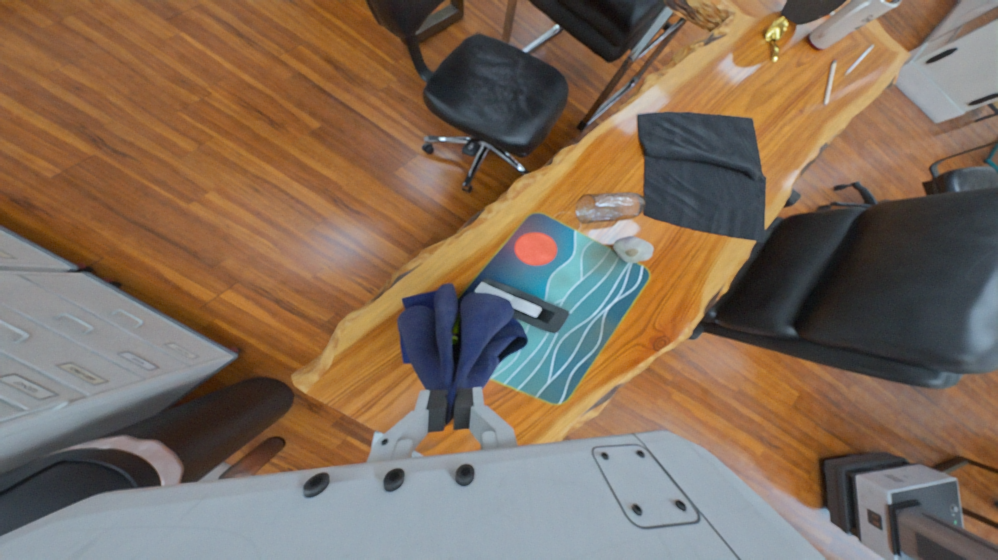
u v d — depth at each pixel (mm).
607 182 447
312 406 981
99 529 52
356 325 350
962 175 1166
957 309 328
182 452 591
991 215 372
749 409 1364
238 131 1018
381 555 51
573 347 403
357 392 342
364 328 351
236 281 970
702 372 1329
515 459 77
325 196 1058
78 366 583
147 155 953
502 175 1216
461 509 61
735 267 483
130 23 981
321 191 1057
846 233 506
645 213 453
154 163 955
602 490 68
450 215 1151
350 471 70
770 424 1381
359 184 1088
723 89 519
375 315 355
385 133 1128
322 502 61
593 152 447
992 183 1206
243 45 1050
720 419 1324
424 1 571
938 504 1224
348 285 1044
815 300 444
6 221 860
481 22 1268
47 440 545
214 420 690
